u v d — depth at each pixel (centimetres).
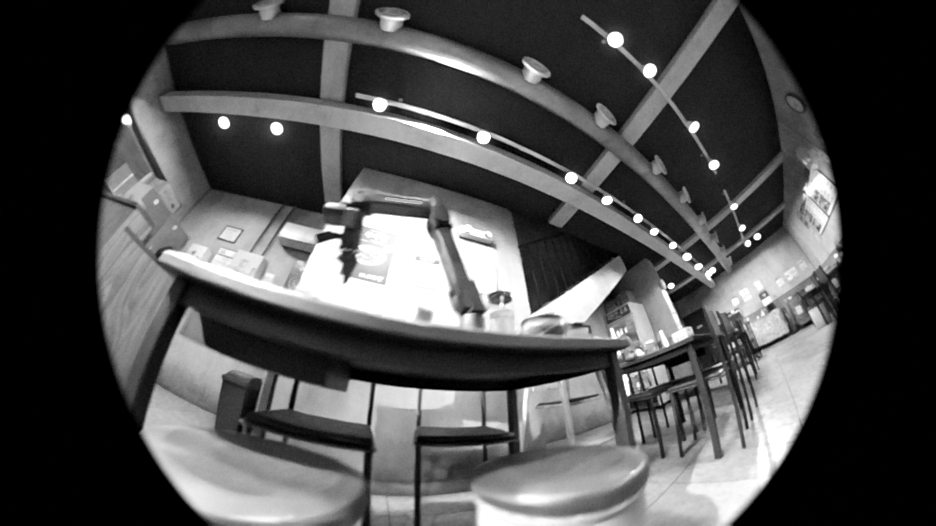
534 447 113.9
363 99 159.2
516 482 22.6
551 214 280.3
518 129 190.6
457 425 110.4
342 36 96.3
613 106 159.2
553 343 42.7
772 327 229.8
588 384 265.2
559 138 195.1
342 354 30.2
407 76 147.4
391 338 34.1
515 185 245.3
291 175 213.7
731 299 383.6
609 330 344.0
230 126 142.6
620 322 326.0
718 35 67.1
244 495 7.1
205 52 70.0
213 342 25.1
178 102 79.9
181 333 21.4
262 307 27.2
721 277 428.4
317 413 84.8
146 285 43.8
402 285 155.7
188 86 84.9
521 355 43.1
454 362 37.2
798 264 195.4
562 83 149.9
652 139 178.6
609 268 304.3
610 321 347.3
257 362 28.5
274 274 193.8
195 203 173.8
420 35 105.4
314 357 35.0
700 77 107.9
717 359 378.2
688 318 514.5
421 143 178.2
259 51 95.9
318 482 15.4
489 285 186.0
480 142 189.6
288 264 208.4
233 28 59.2
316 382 32.4
